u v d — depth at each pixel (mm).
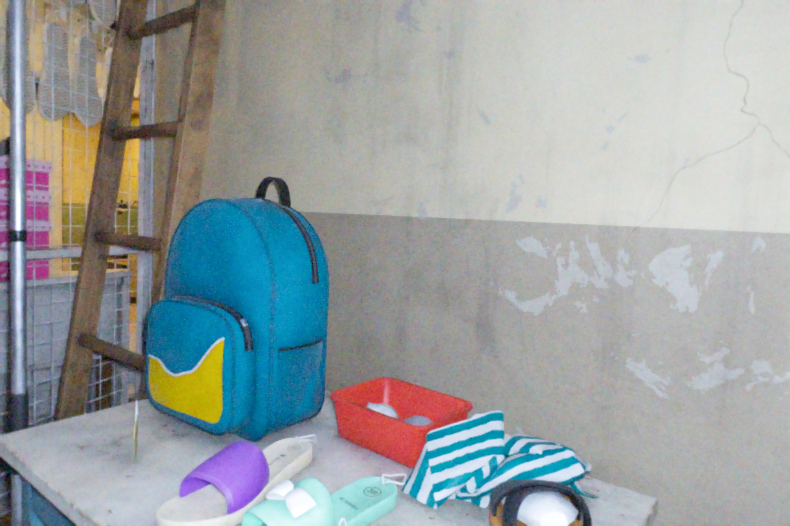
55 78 1331
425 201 1024
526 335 906
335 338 1183
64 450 798
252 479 657
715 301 734
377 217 1099
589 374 843
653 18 771
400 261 1066
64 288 1522
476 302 963
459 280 983
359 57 1116
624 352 809
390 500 673
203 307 837
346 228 1153
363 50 1108
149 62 1555
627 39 793
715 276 733
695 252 747
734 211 717
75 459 772
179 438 860
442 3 988
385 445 820
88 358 1327
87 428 880
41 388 1688
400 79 1052
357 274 1137
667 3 759
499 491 641
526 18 889
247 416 833
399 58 1052
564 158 857
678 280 761
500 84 921
